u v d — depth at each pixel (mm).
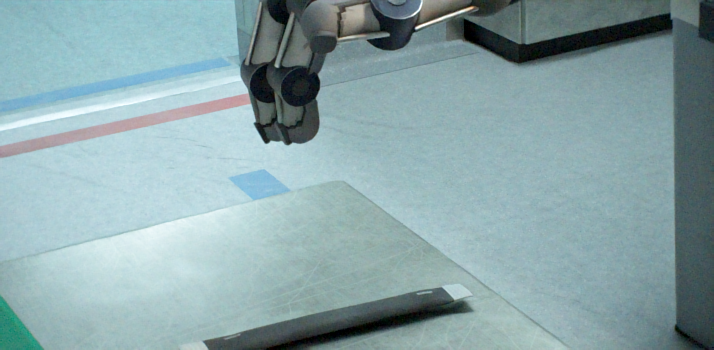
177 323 577
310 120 513
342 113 3362
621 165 3007
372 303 569
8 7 4283
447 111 3337
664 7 3669
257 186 3009
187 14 4129
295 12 500
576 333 2398
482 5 497
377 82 3538
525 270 2609
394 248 627
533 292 2533
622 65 3551
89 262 631
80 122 3401
